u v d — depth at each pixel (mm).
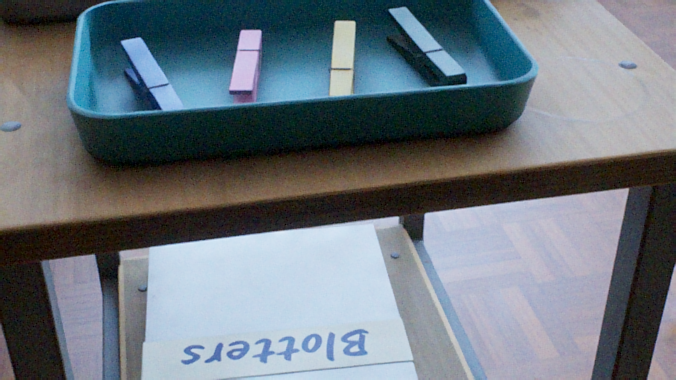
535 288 1141
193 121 377
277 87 442
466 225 1250
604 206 1286
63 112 430
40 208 366
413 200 387
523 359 1040
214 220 372
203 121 378
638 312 479
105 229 364
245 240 867
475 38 475
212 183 381
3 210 365
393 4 490
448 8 494
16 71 465
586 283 1149
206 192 376
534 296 1129
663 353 1048
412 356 783
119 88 441
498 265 1179
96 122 372
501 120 406
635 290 470
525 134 414
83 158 397
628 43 492
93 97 424
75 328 1082
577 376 1018
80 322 1091
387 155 399
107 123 371
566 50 485
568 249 1206
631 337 488
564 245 1213
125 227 365
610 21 515
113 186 379
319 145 398
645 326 486
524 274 1164
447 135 407
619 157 399
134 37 474
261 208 374
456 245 1213
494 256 1194
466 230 1240
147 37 475
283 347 748
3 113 429
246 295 802
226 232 377
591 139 410
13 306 397
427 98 390
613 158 399
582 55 480
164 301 796
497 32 449
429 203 390
